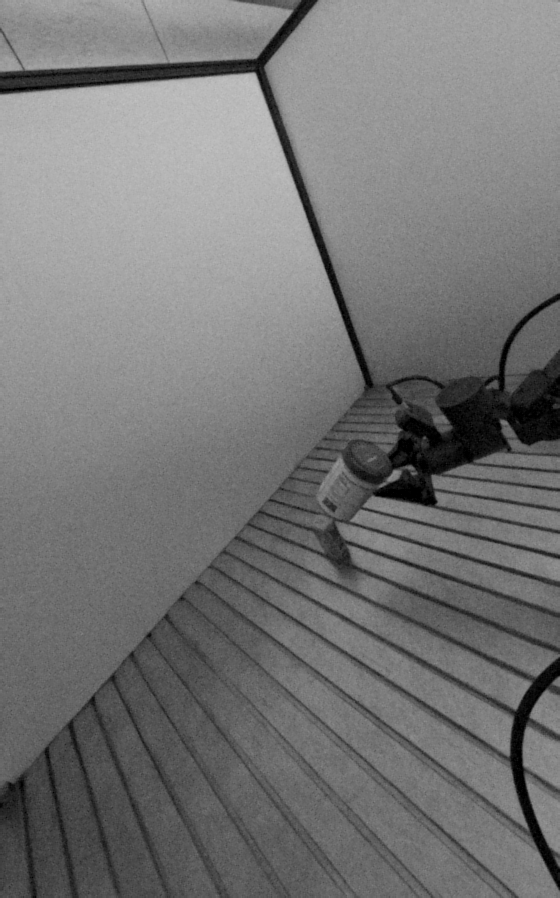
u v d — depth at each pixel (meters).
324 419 1.176
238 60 0.857
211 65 0.812
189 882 0.420
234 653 0.649
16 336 0.603
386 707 0.477
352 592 0.653
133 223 0.726
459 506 0.696
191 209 0.813
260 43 1.174
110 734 0.626
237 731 0.536
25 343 0.612
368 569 0.670
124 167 0.709
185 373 0.822
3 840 0.557
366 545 0.720
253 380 0.961
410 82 0.752
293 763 0.471
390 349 1.190
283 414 1.045
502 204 0.778
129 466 0.744
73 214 0.652
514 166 0.729
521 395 0.454
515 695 0.428
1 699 0.612
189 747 0.559
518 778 0.214
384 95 0.792
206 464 0.872
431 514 0.711
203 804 0.478
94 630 0.711
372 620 0.585
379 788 0.414
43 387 0.633
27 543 0.627
